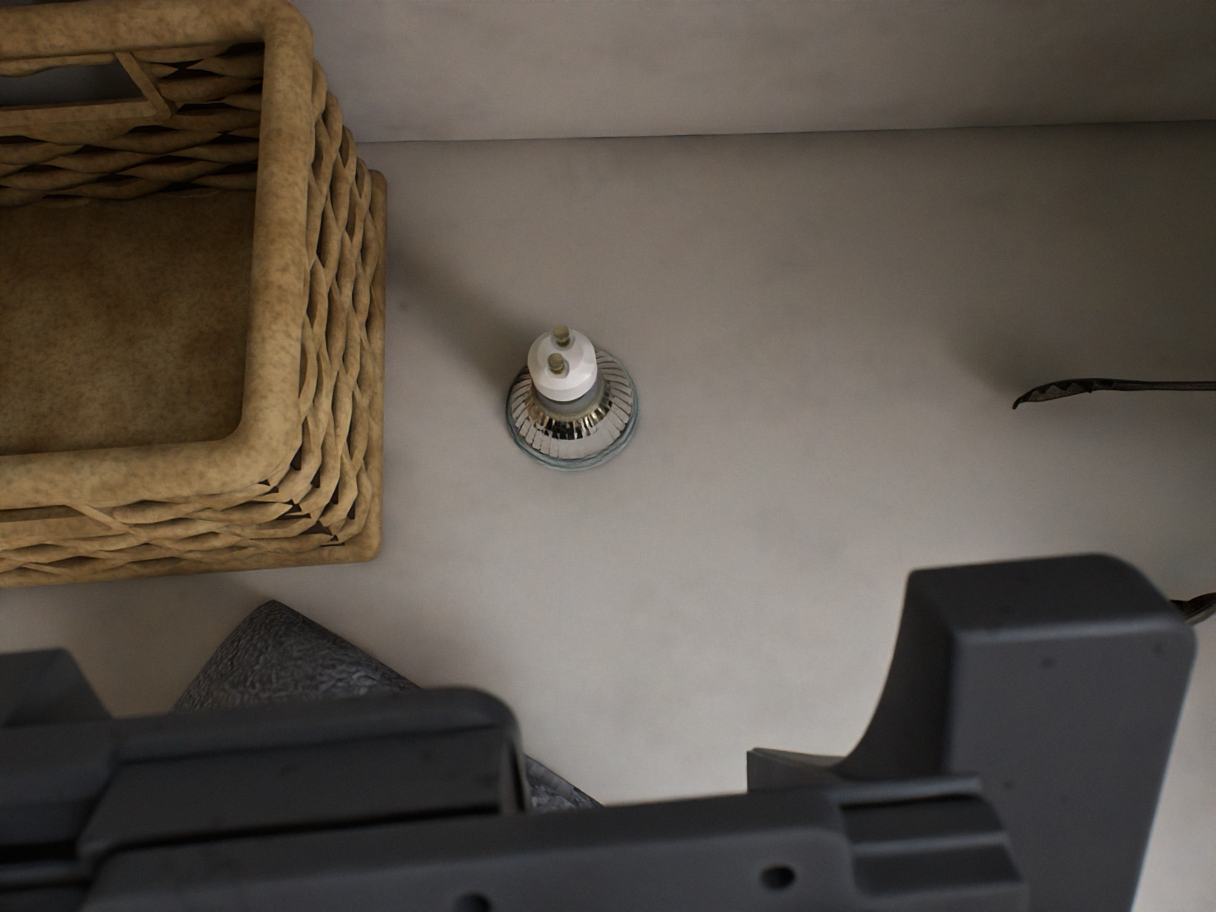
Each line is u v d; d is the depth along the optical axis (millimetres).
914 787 75
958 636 80
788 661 336
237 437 260
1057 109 388
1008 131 399
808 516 352
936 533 348
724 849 64
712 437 363
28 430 365
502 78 374
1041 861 93
